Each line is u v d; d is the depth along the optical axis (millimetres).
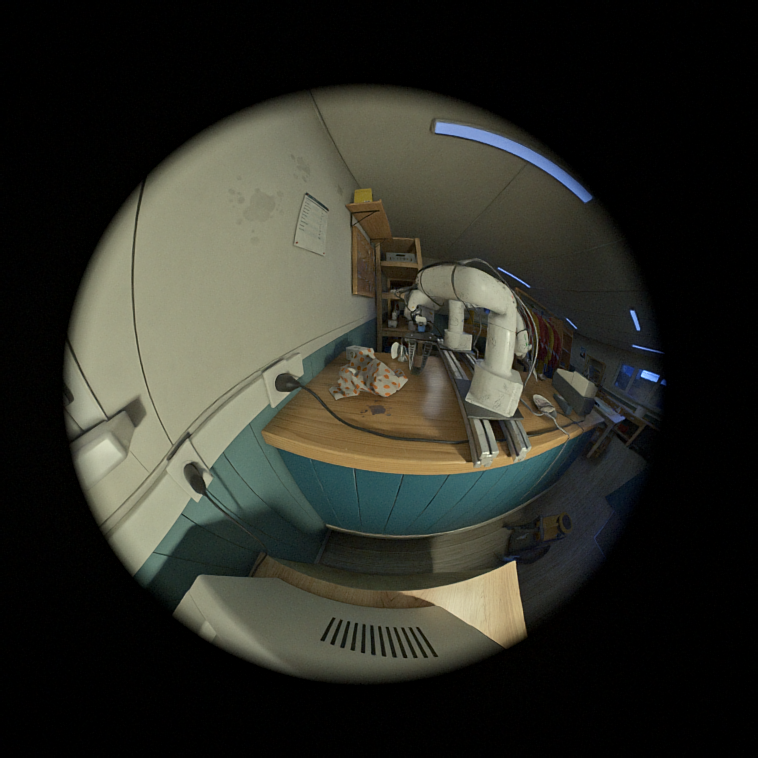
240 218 83
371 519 478
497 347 265
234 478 211
